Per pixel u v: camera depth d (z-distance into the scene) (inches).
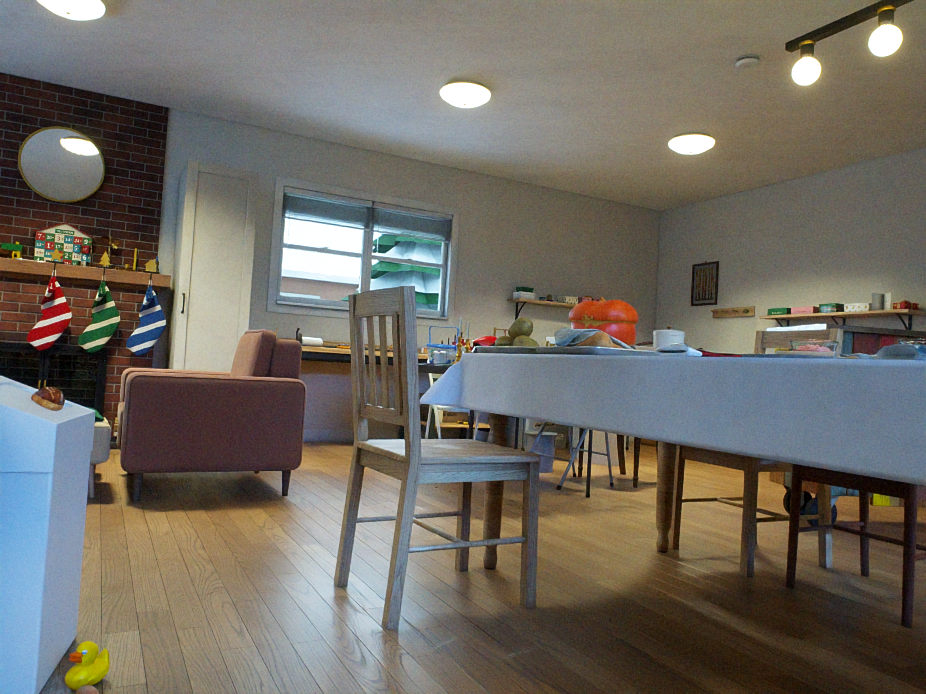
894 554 118.82
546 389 80.40
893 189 215.52
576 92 182.84
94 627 68.24
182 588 80.95
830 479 91.87
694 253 286.62
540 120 204.65
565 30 150.20
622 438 196.31
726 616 82.22
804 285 240.62
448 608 79.44
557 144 225.20
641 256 300.81
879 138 203.28
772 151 219.92
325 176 235.17
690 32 147.93
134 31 162.52
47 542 53.75
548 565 99.60
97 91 202.05
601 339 76.14
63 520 57.98
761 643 74.26
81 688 52.26
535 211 275.10
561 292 280.83
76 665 55.93
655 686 62.37
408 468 73.52
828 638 76.93
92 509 117.64
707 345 277.16
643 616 80.54
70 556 61.14
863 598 92.54
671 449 110.88
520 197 271.83
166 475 153.84
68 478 58.66
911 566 82.28
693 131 206.38
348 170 238.99
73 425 58.76
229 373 159.09
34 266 183.76
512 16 145.57
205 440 129.49
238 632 69.07
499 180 267.37
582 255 285.88
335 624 72.64
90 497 126.07
